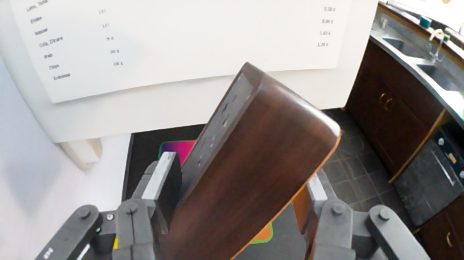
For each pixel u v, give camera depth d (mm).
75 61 157
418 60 1179
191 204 87
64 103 185
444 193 897
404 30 1525
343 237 57
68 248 51
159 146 528
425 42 1307
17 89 158
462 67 966
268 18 163
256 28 168
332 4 157
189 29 160
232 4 151
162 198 84
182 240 96
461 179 762
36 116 187
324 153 79
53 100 176
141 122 222
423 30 1264
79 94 180
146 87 193
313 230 74
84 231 59
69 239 55
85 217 64
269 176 82
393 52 1233
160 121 225
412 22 1364
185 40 167
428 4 2228
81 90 177
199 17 155
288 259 335
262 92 71
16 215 132
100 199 324
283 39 178
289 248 349
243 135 76
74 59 155
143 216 68
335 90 232
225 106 121
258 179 83
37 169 182
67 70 160
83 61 159
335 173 1595
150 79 186
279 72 205
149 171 100
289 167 81
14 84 152
